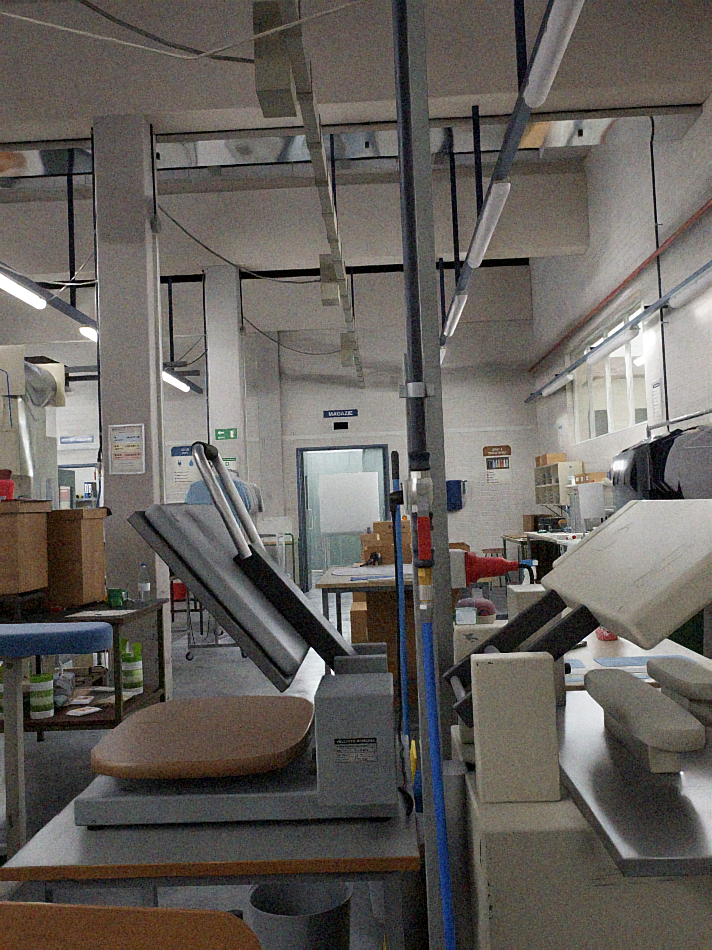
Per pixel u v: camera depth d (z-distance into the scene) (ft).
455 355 42.362
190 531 5.011
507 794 4.469
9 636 9.671
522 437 42.063
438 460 6.838
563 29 10.242
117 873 4.375
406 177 3.904
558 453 35.021
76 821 4.819
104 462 18.521
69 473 45.443
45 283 43.251
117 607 15.116
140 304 18.652
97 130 18.864
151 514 4.817
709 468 15.666
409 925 8.458
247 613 4.775
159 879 4.470
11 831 9.976
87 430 42.833
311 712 5.740
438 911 3.911
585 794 4.318
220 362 30.494
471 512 41.983
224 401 30.425
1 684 13.861
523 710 4.486
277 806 4.783
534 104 12.165
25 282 21.690
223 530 5.926
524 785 4.469
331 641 5.368
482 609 10.035
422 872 8.453
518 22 13.156
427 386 3.881
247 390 42.644
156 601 15.874
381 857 4.337
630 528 5.509
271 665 4.724
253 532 5.847
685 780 4.465
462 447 42.143
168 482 42.571
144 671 18.285
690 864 3.532
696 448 15.693
